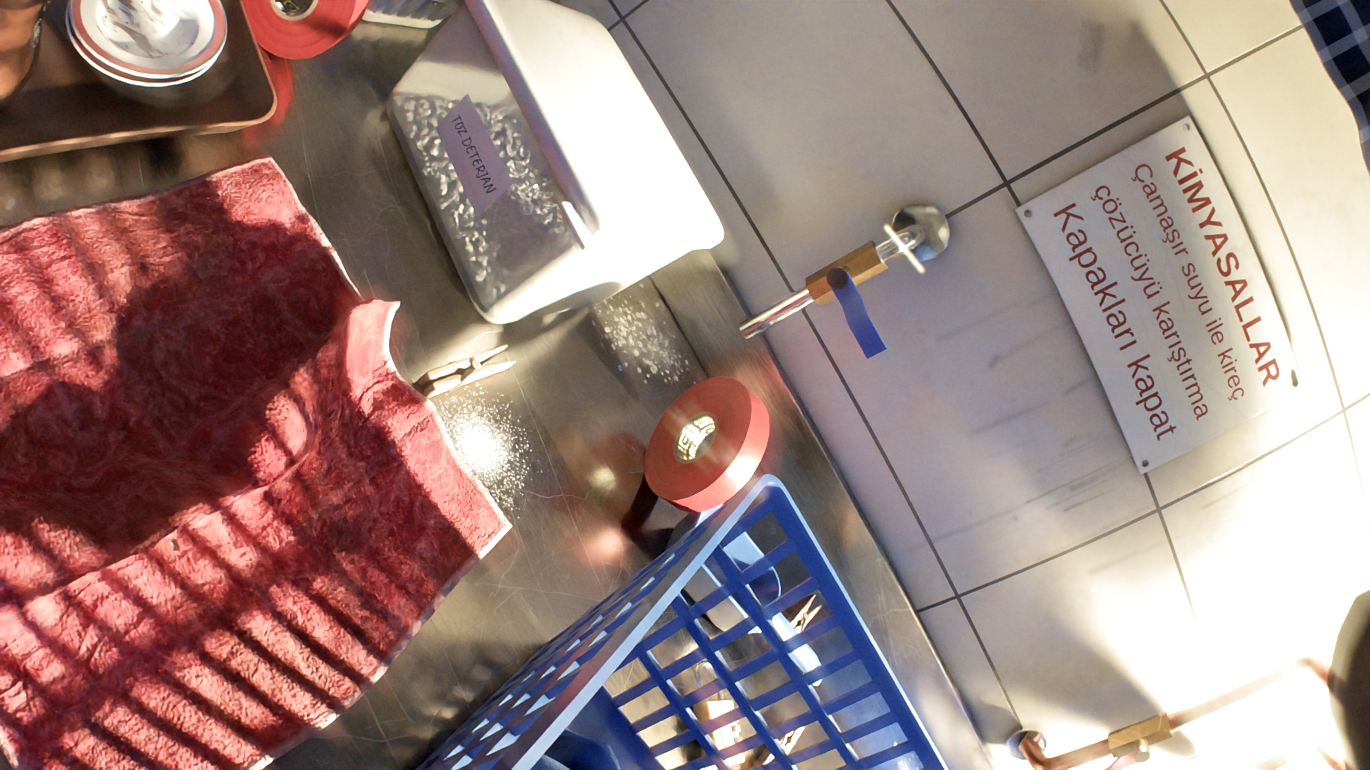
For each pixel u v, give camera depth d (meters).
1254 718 0.548
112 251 0.248
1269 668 0.532
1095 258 0.513
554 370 0.489
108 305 0.241
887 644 0.666
